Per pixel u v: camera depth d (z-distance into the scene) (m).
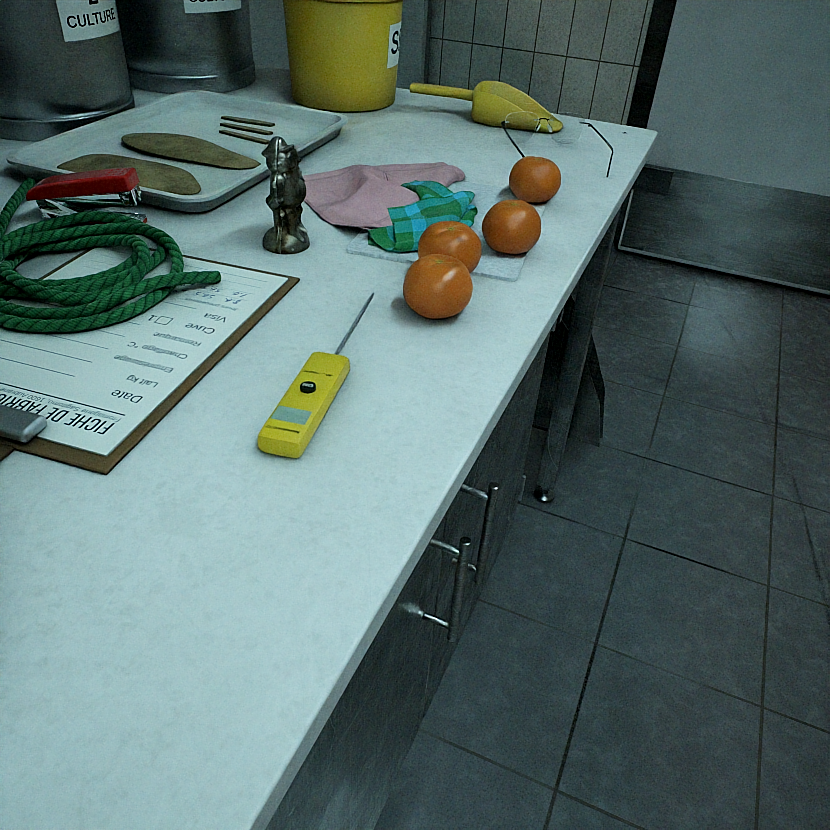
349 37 1.127
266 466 0.500
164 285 0.655
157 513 0.460
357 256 0.771
